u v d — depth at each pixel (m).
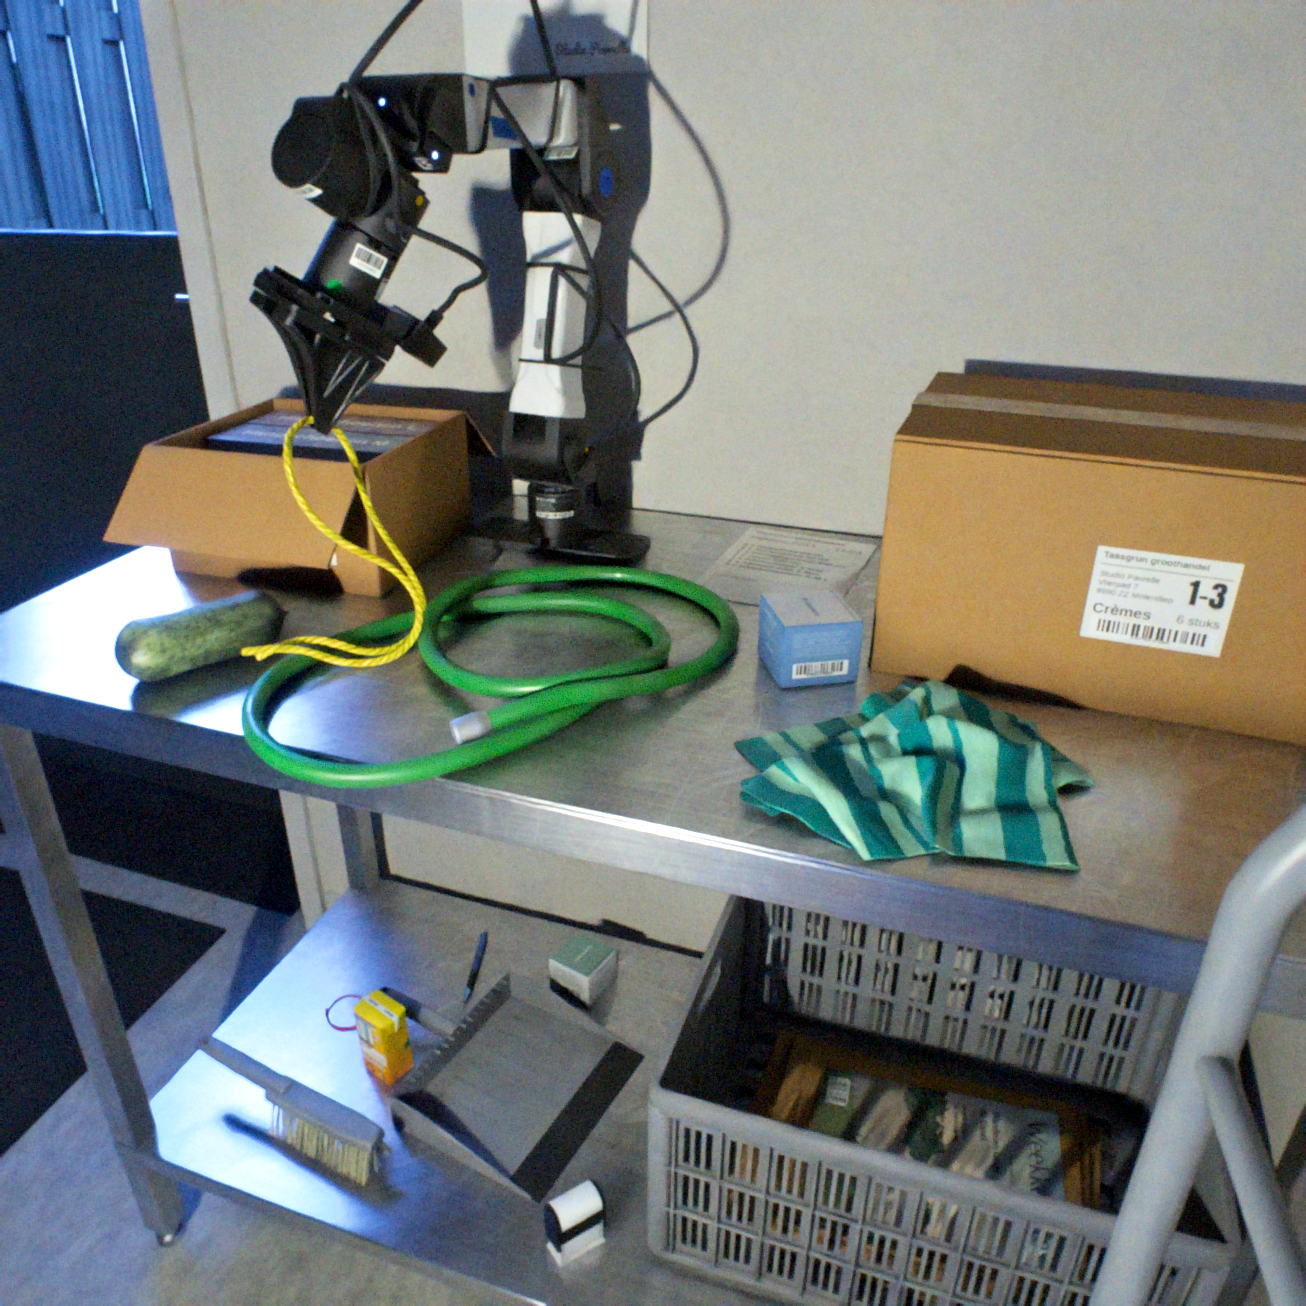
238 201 1.275
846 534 1.196
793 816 0.693
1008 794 0.703
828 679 0.854
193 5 1.186
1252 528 0.723
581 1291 1.057
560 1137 1.219
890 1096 1.231
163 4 1.183
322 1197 1.150
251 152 1.241
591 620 0.971
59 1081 1.519
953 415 0.845
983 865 0.646
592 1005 1.414
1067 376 1.045
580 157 0.965
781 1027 1.364
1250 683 0.768
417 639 0.933
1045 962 0.628
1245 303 0.965
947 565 0.817
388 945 1.517
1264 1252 0.352
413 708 0.821
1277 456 0.744
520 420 1.068
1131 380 1.026
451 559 1.109
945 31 0.953
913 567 0.828
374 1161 1.177
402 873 1.698
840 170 1.034
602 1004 1.415
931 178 1.010
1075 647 0.806
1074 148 0.958
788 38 0.999
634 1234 1.114
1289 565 0.724
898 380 1.103
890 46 0.973
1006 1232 1.073
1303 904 0.611
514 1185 1.156
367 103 0.710
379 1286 1.258
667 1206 1.041
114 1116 1.185
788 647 0.833
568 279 0.997
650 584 1.033
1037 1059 1.329
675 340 1.166
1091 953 0.614
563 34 1.061
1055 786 0.714
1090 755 0.761
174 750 0.817
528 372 1.041
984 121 0.974
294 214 1.257
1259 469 0.714
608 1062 1.318
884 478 1.153
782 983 1.451
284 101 1.199
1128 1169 1.169
